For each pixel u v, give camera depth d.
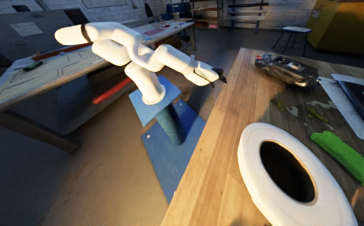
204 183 0.233
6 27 1.541
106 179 0.678
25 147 0.898
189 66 0.321
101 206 0.586
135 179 0.664
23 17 1.639
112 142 0.864
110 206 0.583
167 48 0.311
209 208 0.204
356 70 0.483
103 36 0.341
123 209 0.570
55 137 0.733
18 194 0.659
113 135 0.911
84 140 0.899
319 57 1.599
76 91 1.255
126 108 1.143
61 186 0.671
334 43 1.562
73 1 2.669
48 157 0.817
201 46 2.446
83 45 1.268
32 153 0.853
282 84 0.455
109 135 0.914
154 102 0.483
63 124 0.891
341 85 0.408
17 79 0.734
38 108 1.274
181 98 1.186
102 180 0.676
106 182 0.666
